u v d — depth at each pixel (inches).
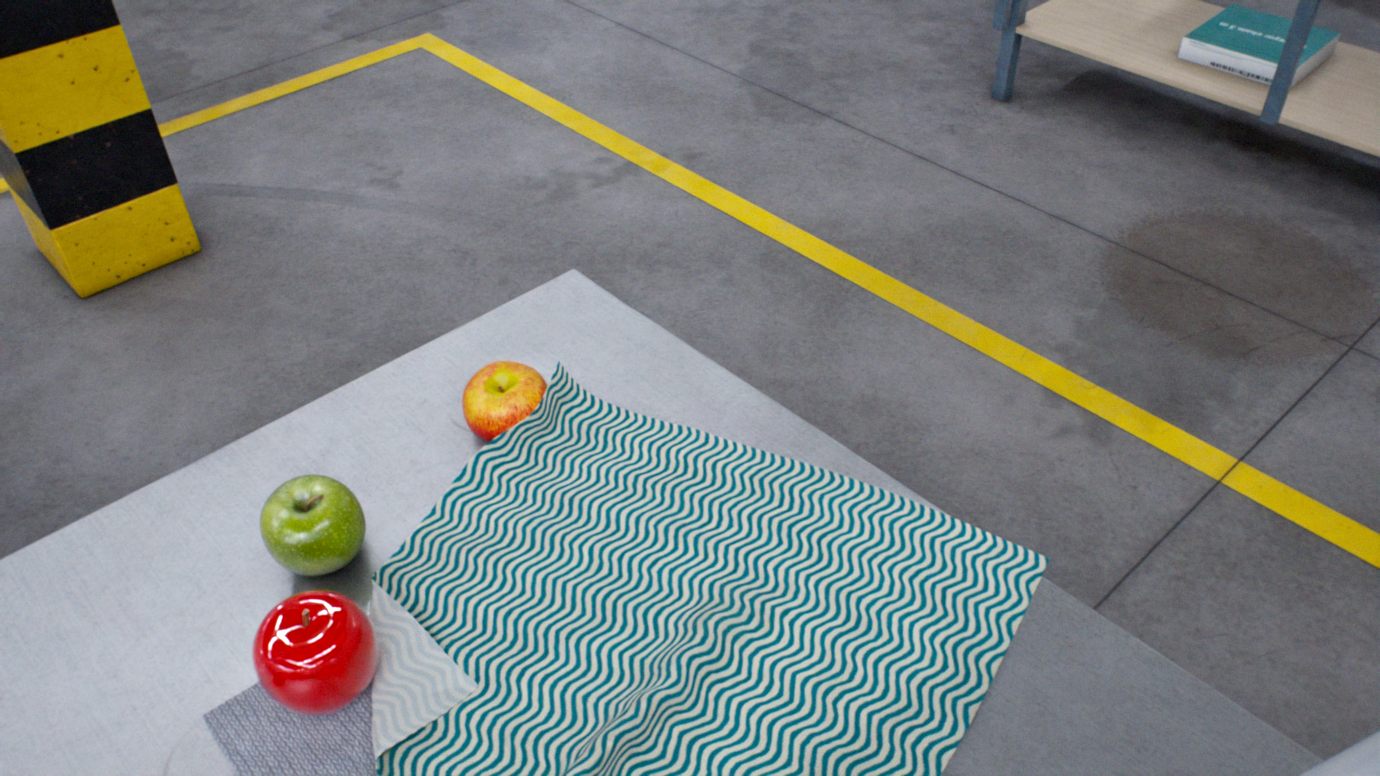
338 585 34.98
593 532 36.20
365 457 39.36
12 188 105.82
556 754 30.12
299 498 34.55
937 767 29.80
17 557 36.09
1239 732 30.48
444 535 36.41
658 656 32.25
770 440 39.65
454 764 29.97
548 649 32.76
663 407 41.10
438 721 30.99
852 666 32.28
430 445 39.77
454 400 41.61
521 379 39.01
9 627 33.96
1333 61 118.87
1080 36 124.87
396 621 32.99
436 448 39.65
